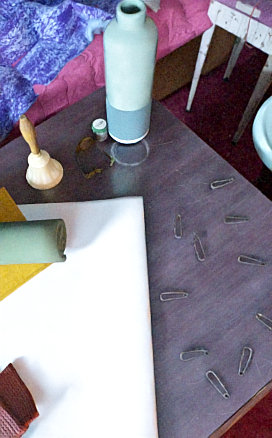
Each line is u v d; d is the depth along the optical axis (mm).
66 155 655
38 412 474
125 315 519
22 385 494
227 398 474
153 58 487
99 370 499
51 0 864
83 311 537
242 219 581
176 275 551
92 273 558
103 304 535
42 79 804
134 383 481
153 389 479
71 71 817
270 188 824
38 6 784
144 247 560
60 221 530
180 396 484
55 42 820
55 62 811
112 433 464
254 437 871
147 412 466
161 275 553
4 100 762
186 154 638
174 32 914
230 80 1332
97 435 468
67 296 549
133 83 509
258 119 702
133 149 650
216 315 523
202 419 471
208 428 466
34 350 520
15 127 837
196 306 530
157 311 531
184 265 556
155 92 1190
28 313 543
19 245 508
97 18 777
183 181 616
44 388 499
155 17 879
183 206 597
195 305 531
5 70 796
